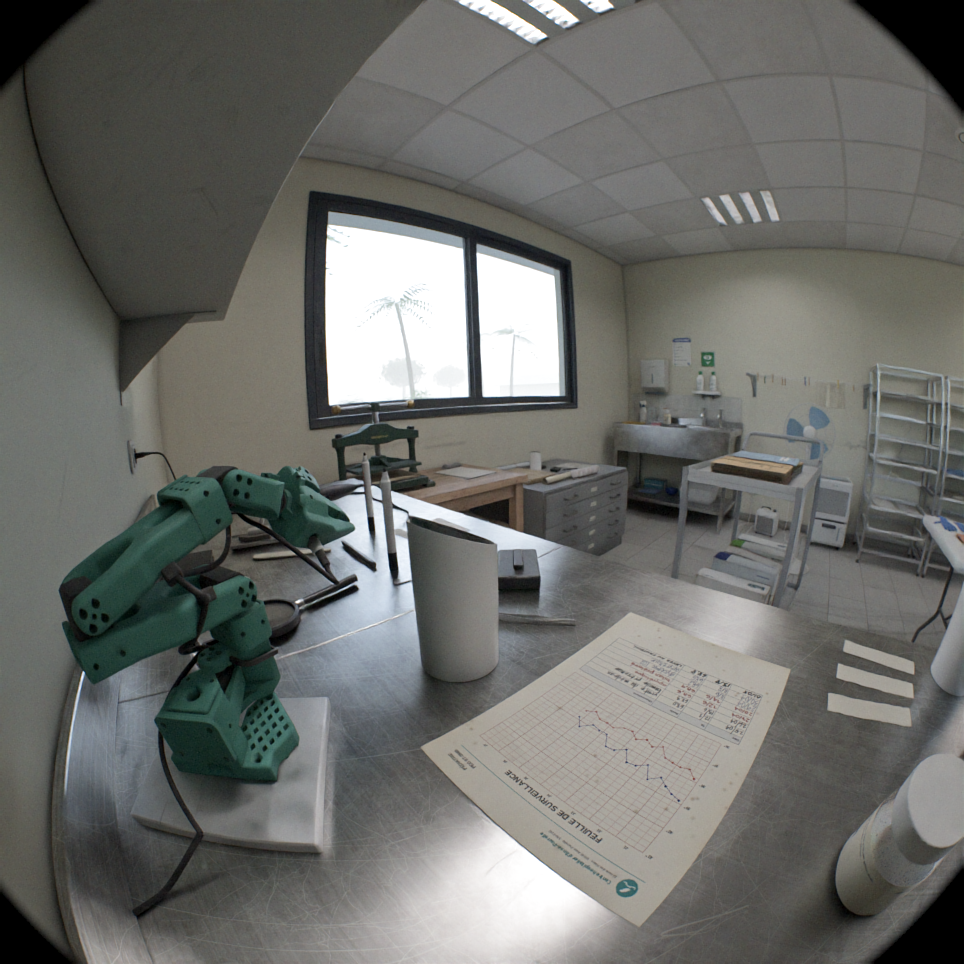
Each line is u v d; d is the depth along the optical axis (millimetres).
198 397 1542
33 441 195
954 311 1036
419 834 179
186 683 195
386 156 1704
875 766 121
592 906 118
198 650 230
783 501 2913
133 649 151
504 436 2904
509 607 472
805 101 588
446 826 186
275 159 257
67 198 145
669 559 2611
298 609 444
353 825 182
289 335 1790
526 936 104
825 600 1685
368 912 118
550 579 541
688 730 241
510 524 2287
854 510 2324
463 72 1015
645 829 164
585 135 1488
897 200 800
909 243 1122
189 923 68
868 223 1267
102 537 396
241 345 1636
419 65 946
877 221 1170
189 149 189
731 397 3174
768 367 2807
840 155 809
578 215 2587
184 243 369
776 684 260
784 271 2402
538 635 408
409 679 342
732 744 213
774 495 1079
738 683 278
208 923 75
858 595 1614
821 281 2140
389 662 368
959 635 129
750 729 221
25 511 171
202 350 1508
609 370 3753
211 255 438
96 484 403
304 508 298
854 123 498
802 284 2303
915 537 1559
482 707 303
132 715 229
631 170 1793
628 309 3829
